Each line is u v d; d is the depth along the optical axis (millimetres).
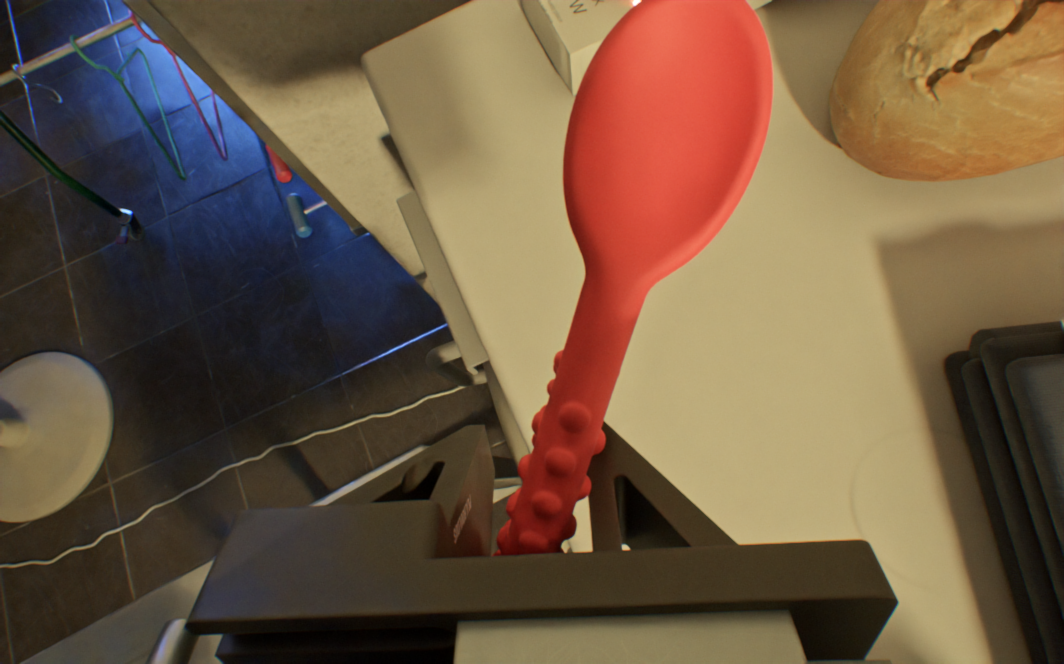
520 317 273
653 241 95
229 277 1436
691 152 95
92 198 1356
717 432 248
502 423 466
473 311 277
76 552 1313
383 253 1393
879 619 69
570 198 96
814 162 271
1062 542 189
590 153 95
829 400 244
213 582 77
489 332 273
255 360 1370
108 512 1327
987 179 258
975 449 226
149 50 1661
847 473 237
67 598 1290
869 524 231
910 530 228
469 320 367
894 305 250
